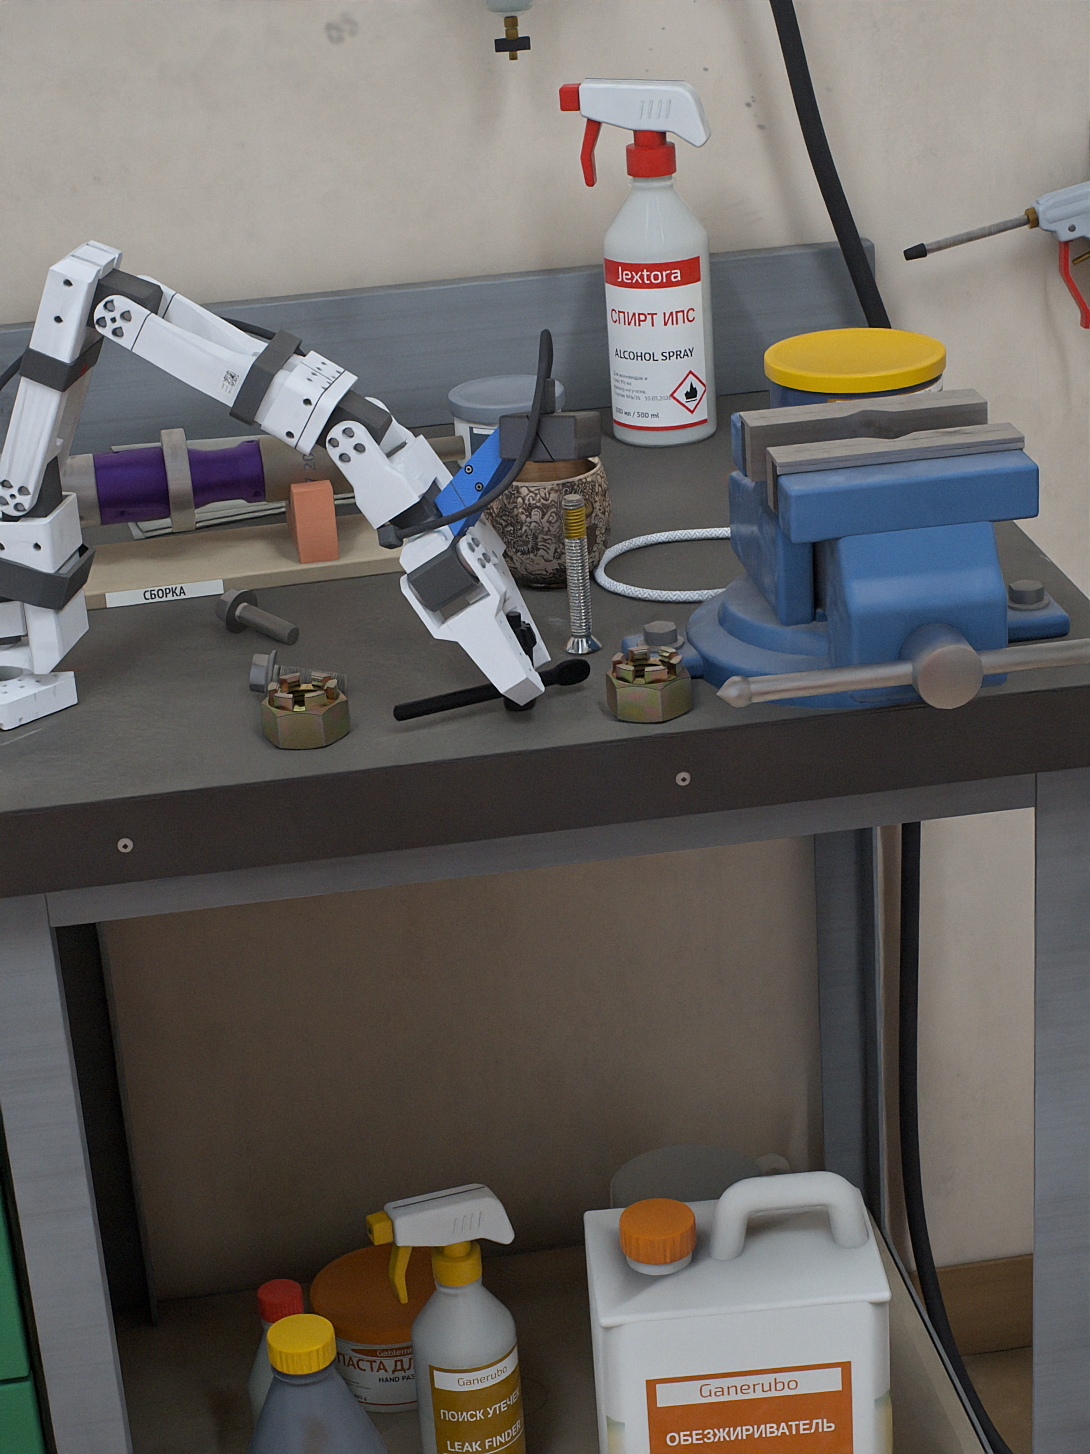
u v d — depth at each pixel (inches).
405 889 86.57
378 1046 88.41
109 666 64.75
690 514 71.92
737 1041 90.21
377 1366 82.29
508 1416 77.24
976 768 60.45
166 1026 87.10
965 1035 91.35
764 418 58.31
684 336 75.92
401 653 64.31
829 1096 89.88
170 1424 83.11
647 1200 73.18
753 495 61.71
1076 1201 66.32
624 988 88.92
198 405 79.15
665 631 61.75
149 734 60.89
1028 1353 95.66
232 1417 83.24
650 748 59.17
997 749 60.36
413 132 78.18
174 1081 87.83
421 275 79.68
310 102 77.47
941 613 55.19
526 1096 89.83
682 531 69.90
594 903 87.68
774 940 89.07
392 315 79.01
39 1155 61.93
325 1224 90.48
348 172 78.32
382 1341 81.81
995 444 56.12
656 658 60.60
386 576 69.12
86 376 60.46
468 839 59.33
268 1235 90.33
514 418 57.98
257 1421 71.64
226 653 65.03
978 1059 91.76
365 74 77.40
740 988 89.52
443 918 87.12
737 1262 72.39
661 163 74.85
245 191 78.10
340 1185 90.04
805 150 79.96
